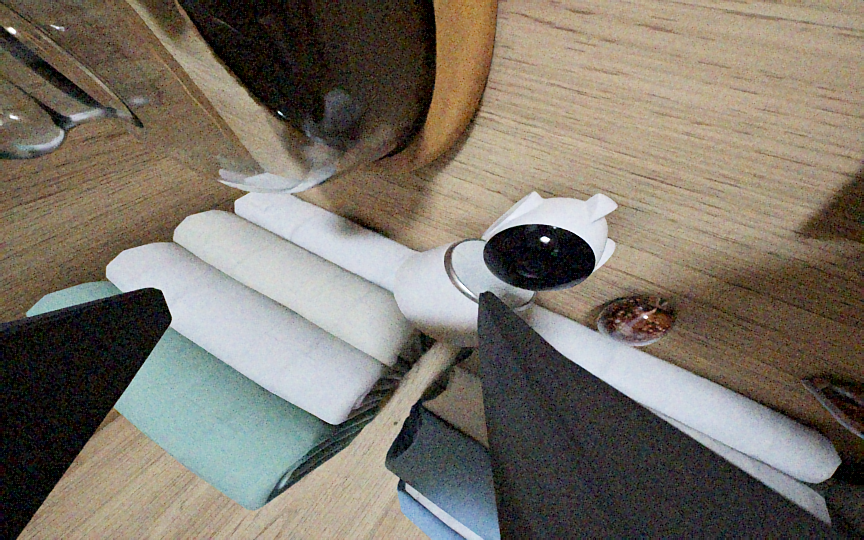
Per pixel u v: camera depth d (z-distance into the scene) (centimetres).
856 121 7.8
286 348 22.6
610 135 11.3
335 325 24.1
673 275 16.1
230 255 27.8
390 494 40.8
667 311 17.8
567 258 11.6
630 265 17.2
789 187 9.9
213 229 29.1
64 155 23.2
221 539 37.3
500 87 11.8
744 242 12.4
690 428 22.6
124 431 43.9
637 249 15.8
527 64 10.6
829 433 22.5
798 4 6.7
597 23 8.7
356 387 21.6
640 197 13.0
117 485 40.1
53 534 37.0
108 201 27.3
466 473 18.9
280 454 18.7
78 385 5.0
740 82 8.3
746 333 17.3
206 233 29.0
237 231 29.5
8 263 24.6
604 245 12.2
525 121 12.6
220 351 22.9
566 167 13.5
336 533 38.1
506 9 9.5
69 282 28.9
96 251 29.0
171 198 31.4
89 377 5.2
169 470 41.3
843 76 7.3
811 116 8.2
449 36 9.8
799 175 9.5
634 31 8.4
